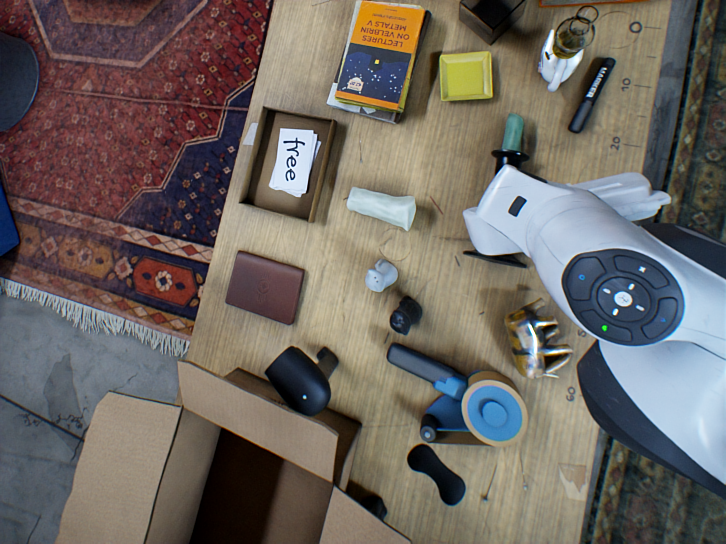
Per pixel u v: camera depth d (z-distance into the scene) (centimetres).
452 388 74.3
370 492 79.5
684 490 122.6
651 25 77.8
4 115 209.9
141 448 70.2
